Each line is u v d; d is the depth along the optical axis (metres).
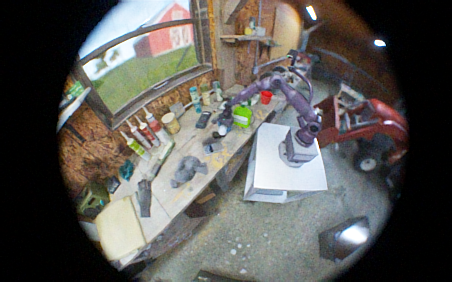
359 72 3.211
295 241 0.923
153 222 0.408
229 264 0.798
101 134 0.406
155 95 0.650
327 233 0.811
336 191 1.255
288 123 2.177
